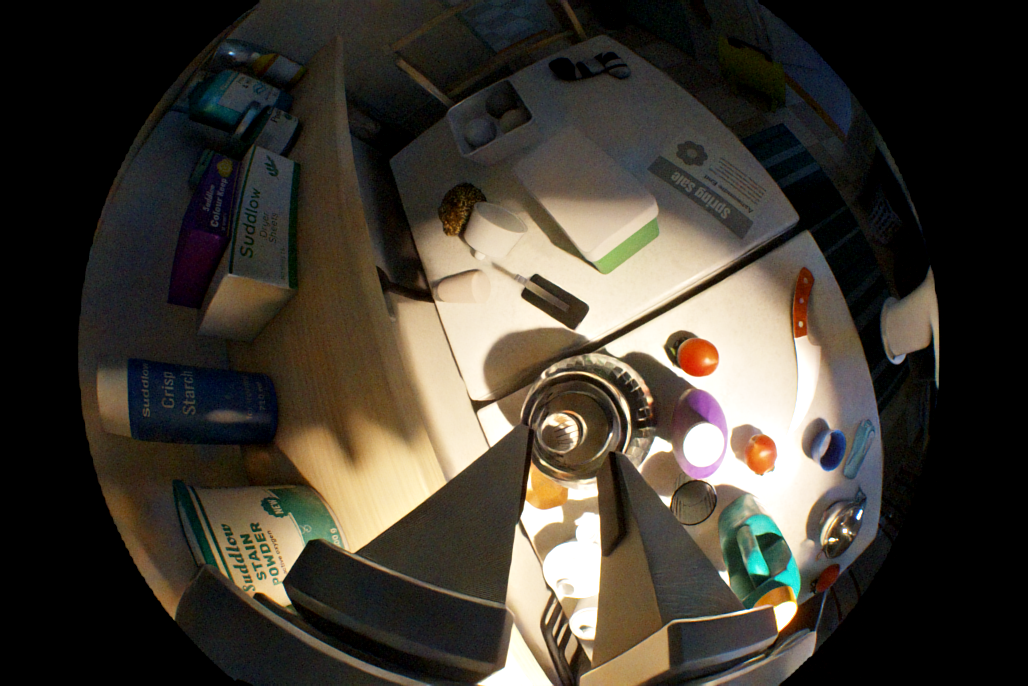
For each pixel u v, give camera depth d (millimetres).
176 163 285
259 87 318
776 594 199
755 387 461
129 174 144
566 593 480
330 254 253
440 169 770
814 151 1055
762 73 906
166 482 194
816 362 406
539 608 616
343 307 237
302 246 276
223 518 142
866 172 617
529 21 1956
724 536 368
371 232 789
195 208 181
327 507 226
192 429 186
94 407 97
